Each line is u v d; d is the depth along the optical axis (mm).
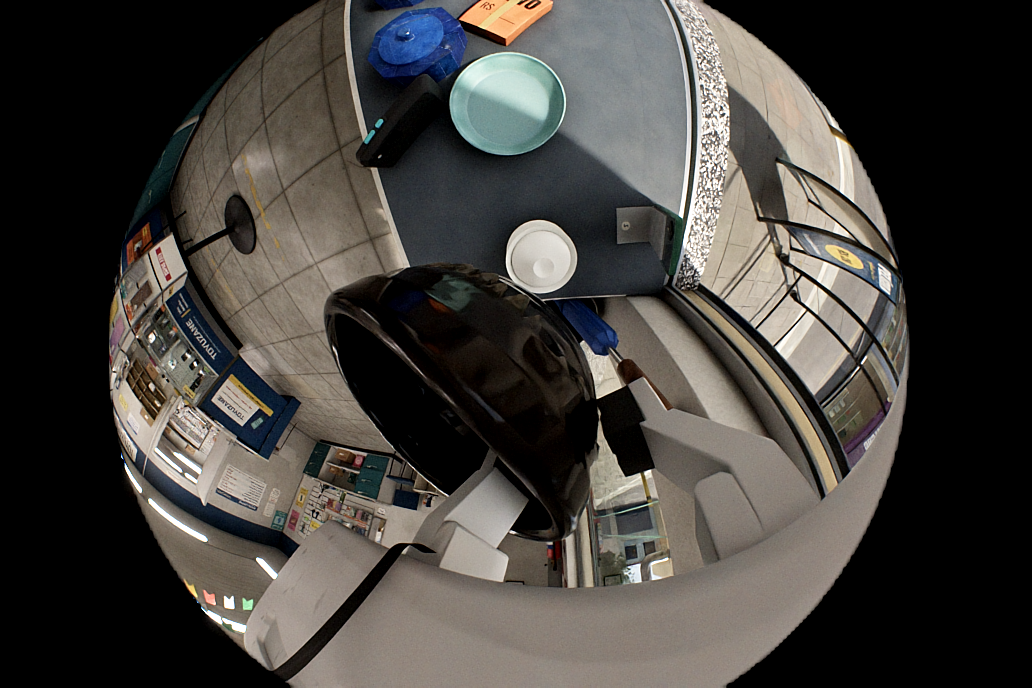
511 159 218
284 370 1563
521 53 107
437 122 178
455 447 120
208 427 2501
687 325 278
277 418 1696
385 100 142
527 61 110
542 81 134
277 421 1665
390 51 70
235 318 1055
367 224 720
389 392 108
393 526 2359
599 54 95
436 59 93
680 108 123
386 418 105
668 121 144
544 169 226
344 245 775
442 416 128
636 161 199
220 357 1013
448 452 117
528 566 1892
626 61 93
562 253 248
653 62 81
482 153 213
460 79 126
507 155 214
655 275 321
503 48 102
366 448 3047
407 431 113
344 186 586
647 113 145
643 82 112
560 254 248
